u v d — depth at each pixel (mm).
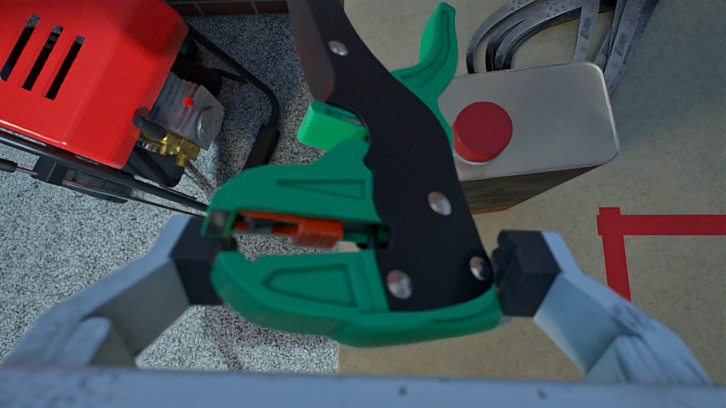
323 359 1163
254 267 76
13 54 941
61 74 933
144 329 85
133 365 78
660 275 389
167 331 1198
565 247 95
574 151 222
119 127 805
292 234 96
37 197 1293
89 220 1271
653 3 418
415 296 88
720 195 400
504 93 230
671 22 435
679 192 402
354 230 104
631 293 388
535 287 92
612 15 440
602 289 85
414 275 91
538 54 436
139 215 1266
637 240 396
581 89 228
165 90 941
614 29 406
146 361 1186
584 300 84
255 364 1169
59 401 52
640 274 390
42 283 1242
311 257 83
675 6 438
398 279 86
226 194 82
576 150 222
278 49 1345
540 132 225
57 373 56
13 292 1241
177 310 92
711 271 388
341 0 1296
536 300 95
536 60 435
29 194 1296
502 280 104
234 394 54
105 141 790
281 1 1301
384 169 106
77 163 836
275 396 54
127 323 80
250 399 54
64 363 64
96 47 756
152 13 811
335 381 57
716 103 417
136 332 83
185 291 93
